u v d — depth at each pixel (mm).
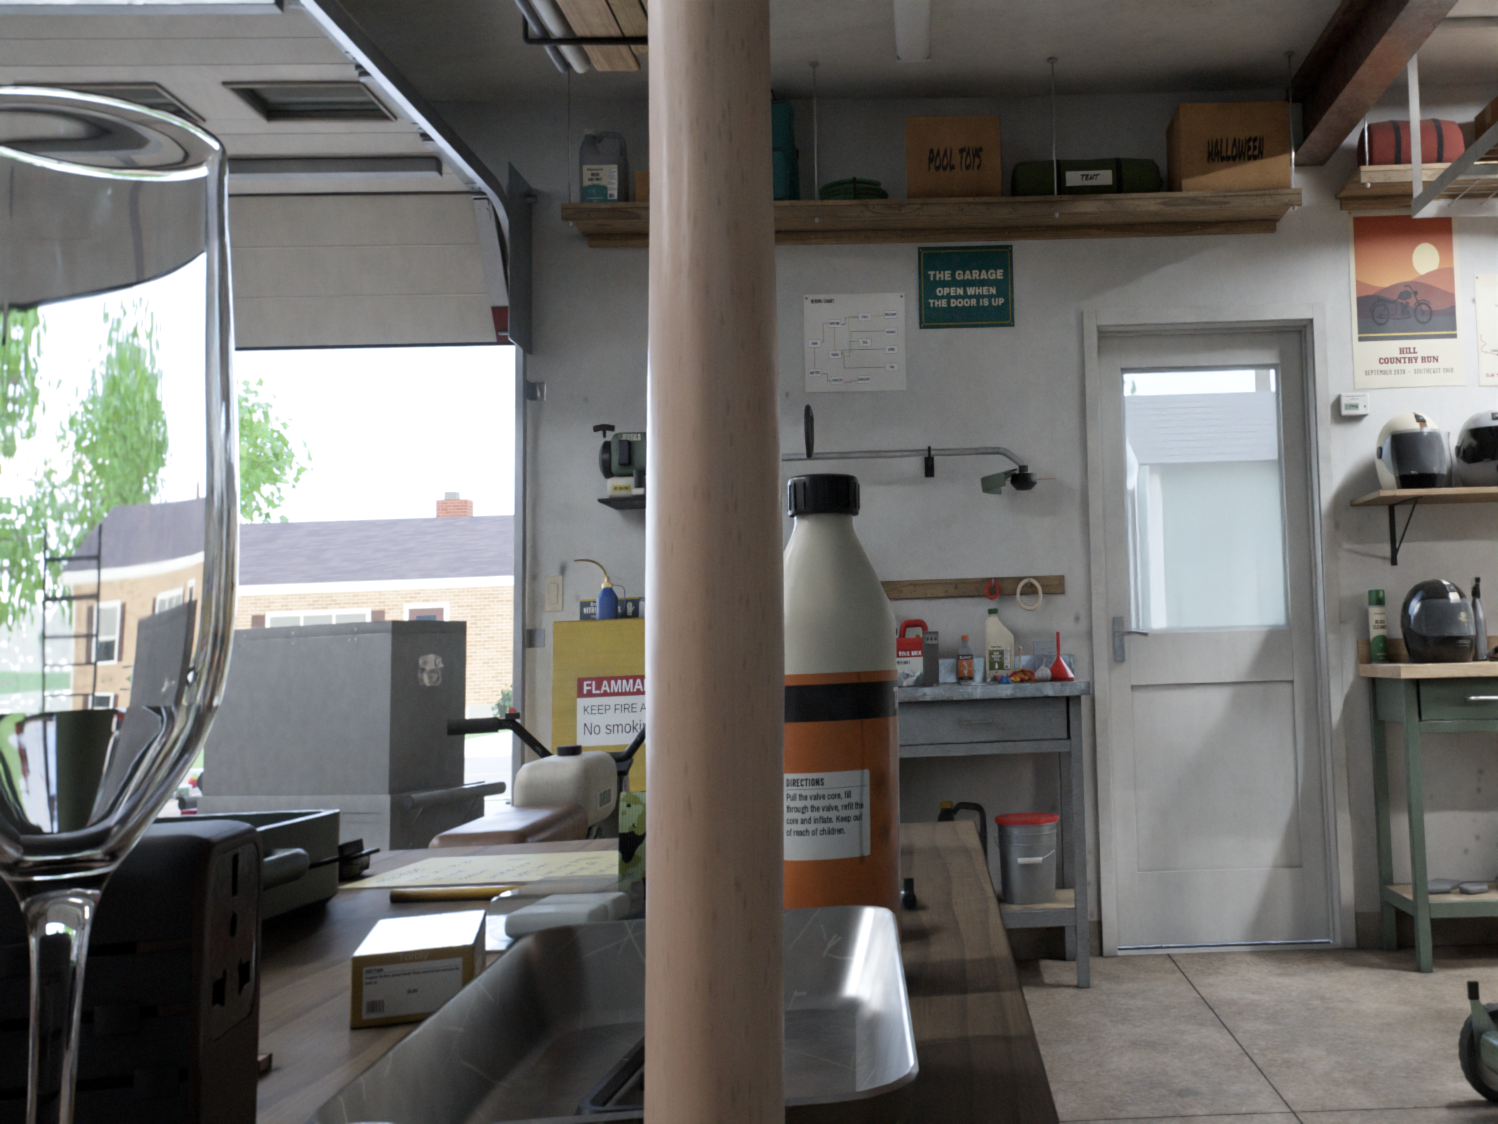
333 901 959
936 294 5753
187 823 384
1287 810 5756
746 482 250
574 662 5117
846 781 622
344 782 3457
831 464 5677
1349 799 5648
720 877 242
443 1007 421
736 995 241
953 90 5757
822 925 548
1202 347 5893
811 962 544
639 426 5659
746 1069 241
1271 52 5524
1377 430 5782
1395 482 5495
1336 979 5085
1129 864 5697
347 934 833
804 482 650
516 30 5122
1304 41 5439
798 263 5743
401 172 4997
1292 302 5814
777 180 5492
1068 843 5523
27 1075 340
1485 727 5243
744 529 249
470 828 2645
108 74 4303
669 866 246
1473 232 5870
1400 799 5657
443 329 5577
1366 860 5631
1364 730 5674
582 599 5384
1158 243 5812
